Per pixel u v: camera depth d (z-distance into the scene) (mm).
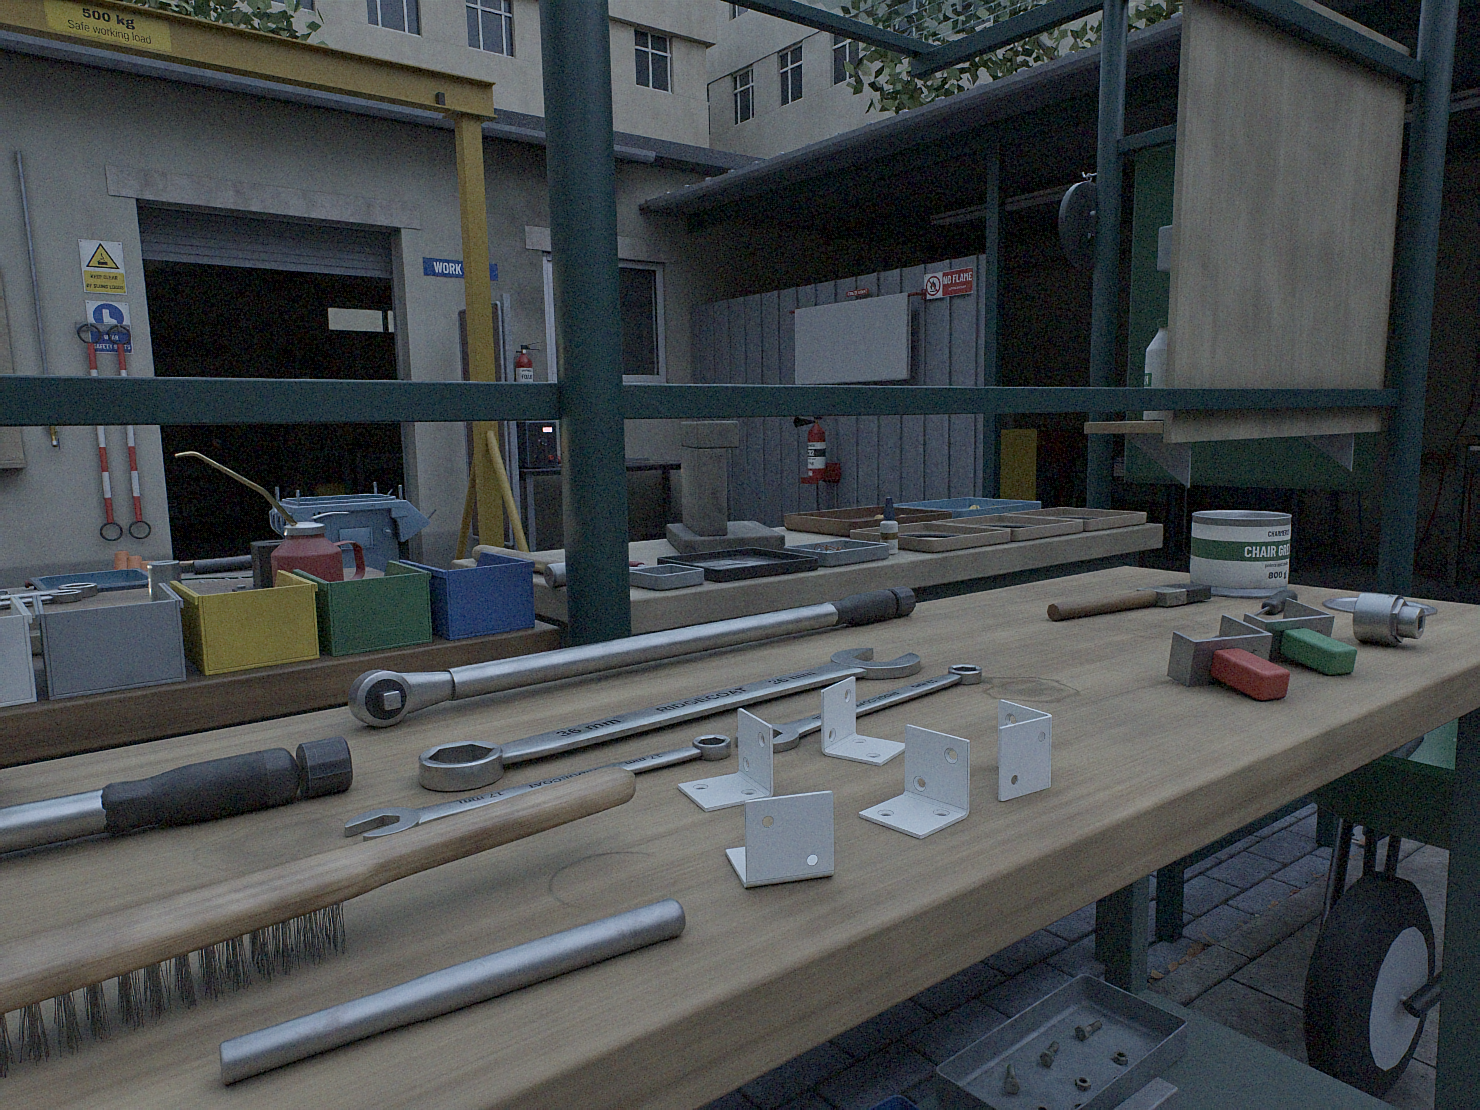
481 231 3621
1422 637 1011
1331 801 1694
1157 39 4081
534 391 1060
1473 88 4881
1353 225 2255
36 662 1013
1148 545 1871
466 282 3653
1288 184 2061
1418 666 898
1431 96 2317
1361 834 2594
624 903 480
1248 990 1845
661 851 537
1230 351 1988
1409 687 832
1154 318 2953
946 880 498
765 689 815
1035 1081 1315
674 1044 390
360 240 6389
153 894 502
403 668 1032
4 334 5157
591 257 1043
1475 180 6410
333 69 3306
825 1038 442
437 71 3480
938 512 1942
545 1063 362
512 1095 349
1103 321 3007
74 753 892
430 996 386
